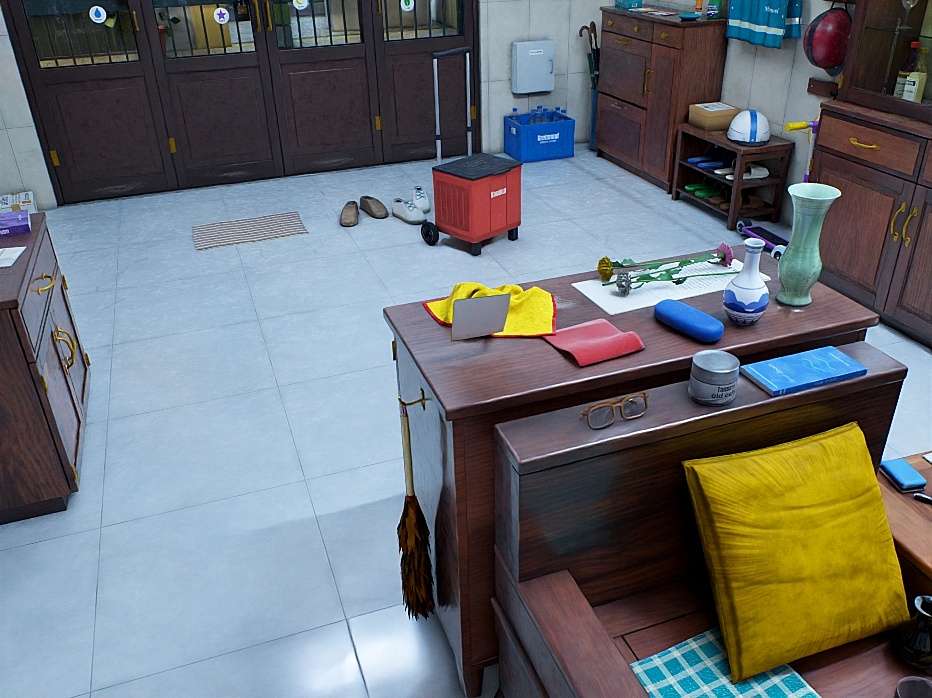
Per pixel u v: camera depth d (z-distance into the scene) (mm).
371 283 3803
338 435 2713
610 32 5081
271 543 2258
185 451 2656
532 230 4360
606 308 1704
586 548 1432
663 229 4320
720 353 1427
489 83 5481
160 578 2151
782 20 3927
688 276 1798
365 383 3004
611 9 4985
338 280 3844
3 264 2274
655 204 4677
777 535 1329
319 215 4668
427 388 1478
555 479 1327
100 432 2767
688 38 4404
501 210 4062
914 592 1469
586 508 1384
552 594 1389
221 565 2188
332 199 4918
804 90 4020
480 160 4099
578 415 1390
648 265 1874
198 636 1975
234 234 4420
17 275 2209
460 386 1447
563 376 1467
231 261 4089
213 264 4061
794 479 1367
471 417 1424
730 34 4311
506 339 1598
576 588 1400
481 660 1739
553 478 1325
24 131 4668
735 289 1590
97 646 1956
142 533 2309
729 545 1340
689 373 1557
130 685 1855
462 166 4014
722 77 4587
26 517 2373
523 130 5379
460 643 1697
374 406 2864
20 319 2101
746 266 1577
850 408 1504
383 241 4277
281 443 2681
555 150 5527
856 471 1403
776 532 1330
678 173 4646
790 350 1624
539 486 1322
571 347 1526
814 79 3920
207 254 4182
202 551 2238
